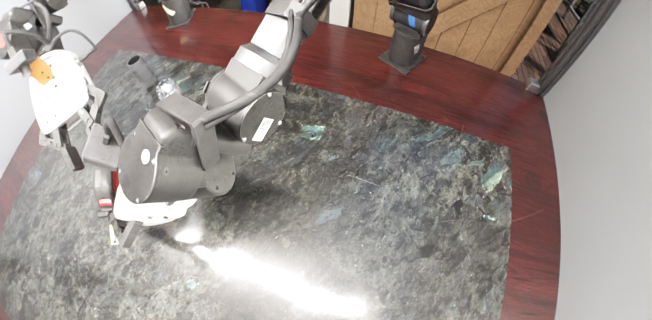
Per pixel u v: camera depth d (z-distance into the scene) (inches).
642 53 7.84
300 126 18.21
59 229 13.83
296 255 13.97
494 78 21.10
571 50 14.87
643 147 7.80
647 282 5.39
